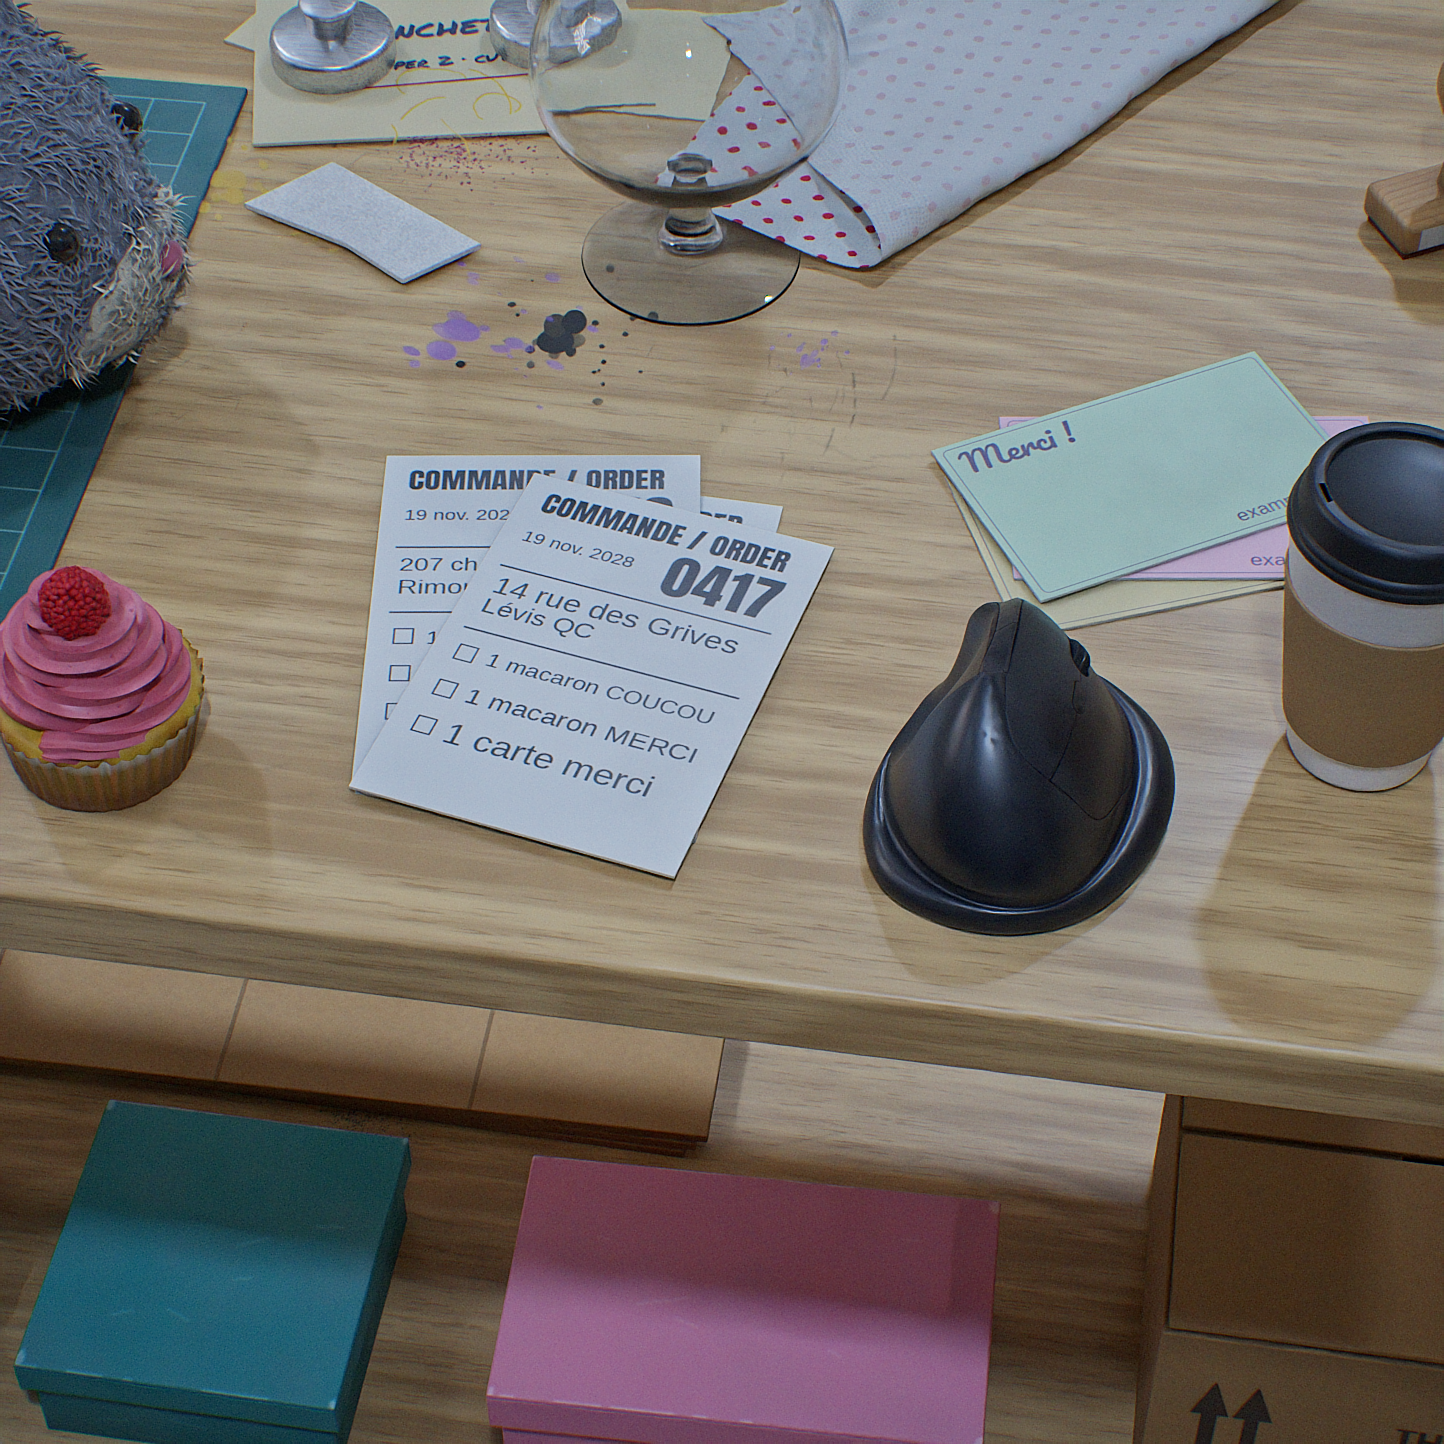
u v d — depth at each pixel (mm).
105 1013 1591
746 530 1012
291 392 1065
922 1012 888
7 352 997
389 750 946
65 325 1006
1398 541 857
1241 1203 1332
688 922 905
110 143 1013
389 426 1053
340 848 925
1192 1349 1303
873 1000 888
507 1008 917
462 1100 1553
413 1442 1443
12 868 920
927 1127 1564
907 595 997
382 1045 1577
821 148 1153
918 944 899
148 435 1050
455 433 1050
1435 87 1183
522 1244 1419
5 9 1021
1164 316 1091
